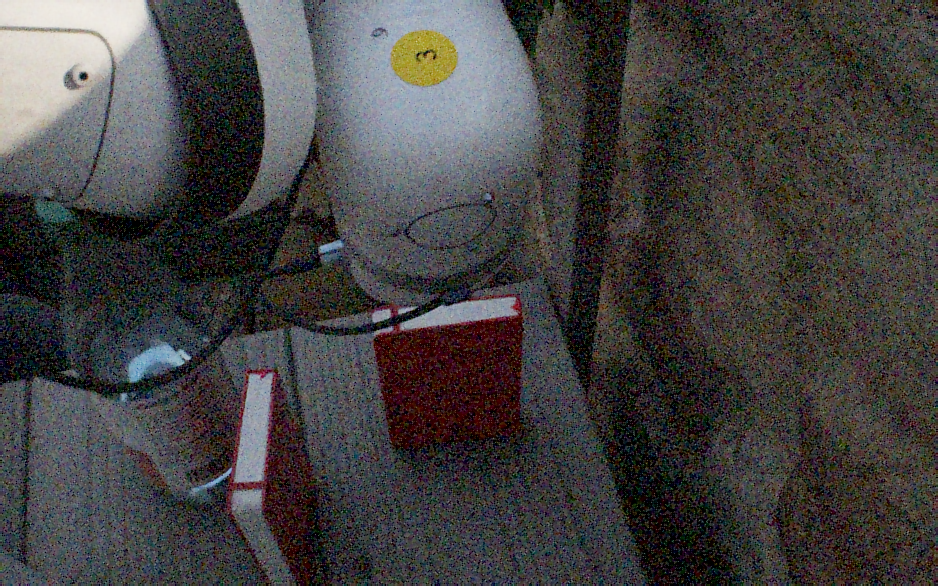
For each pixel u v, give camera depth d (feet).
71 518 2.143
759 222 1.790
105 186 0.791
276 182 0.878
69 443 2.264
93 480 2.203
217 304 5.823
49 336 4.918
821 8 1.342
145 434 1.876
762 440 2.077
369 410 2.315
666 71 2.030
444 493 2.180
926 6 1.130
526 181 1.063
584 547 2.094
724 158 1.862
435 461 2.229
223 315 5.771
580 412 2.302
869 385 1.518
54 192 0.778
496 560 2.080
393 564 2.077
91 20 0.709
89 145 0.748
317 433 2.278
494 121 0.977
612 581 2.044
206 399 1.901
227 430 2.024
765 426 2.069
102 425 2.294
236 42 0.791
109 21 0.718
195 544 2.106
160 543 2.107
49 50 0.691
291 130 0.854
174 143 0.782
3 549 2.093
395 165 0.972
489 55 0.990
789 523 1.725
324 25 1.050
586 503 2.158
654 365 2.618
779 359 1.860
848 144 1.393
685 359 2.350
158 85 0.752
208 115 0.770
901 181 1.293
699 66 1.922
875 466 1.456
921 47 1.143
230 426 2.032
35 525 2.131
